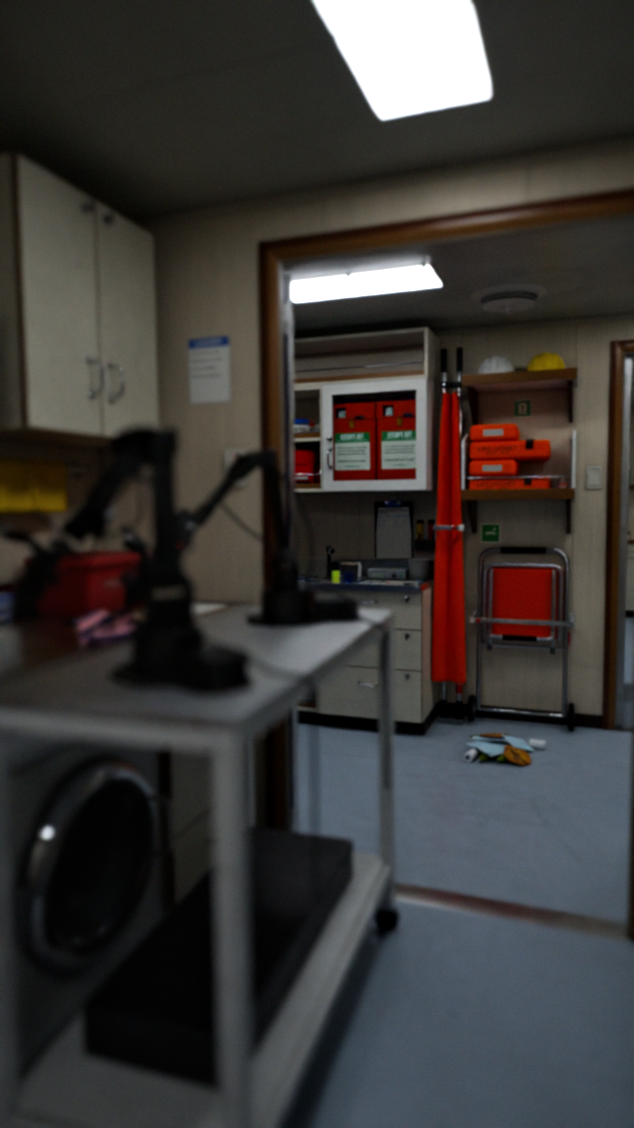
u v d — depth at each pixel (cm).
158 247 242.8
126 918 172.3
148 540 253.2
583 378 386.4
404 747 370.2
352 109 178.2
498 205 204.7
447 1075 159.2
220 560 244.0
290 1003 150.3
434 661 400.4
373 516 432.4
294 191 224.4
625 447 387.3
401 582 399.8
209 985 140.9
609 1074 159.0
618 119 184.1
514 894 231.7
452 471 393.7
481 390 396.8
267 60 158.0
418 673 381.0
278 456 233.2
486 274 310.1
